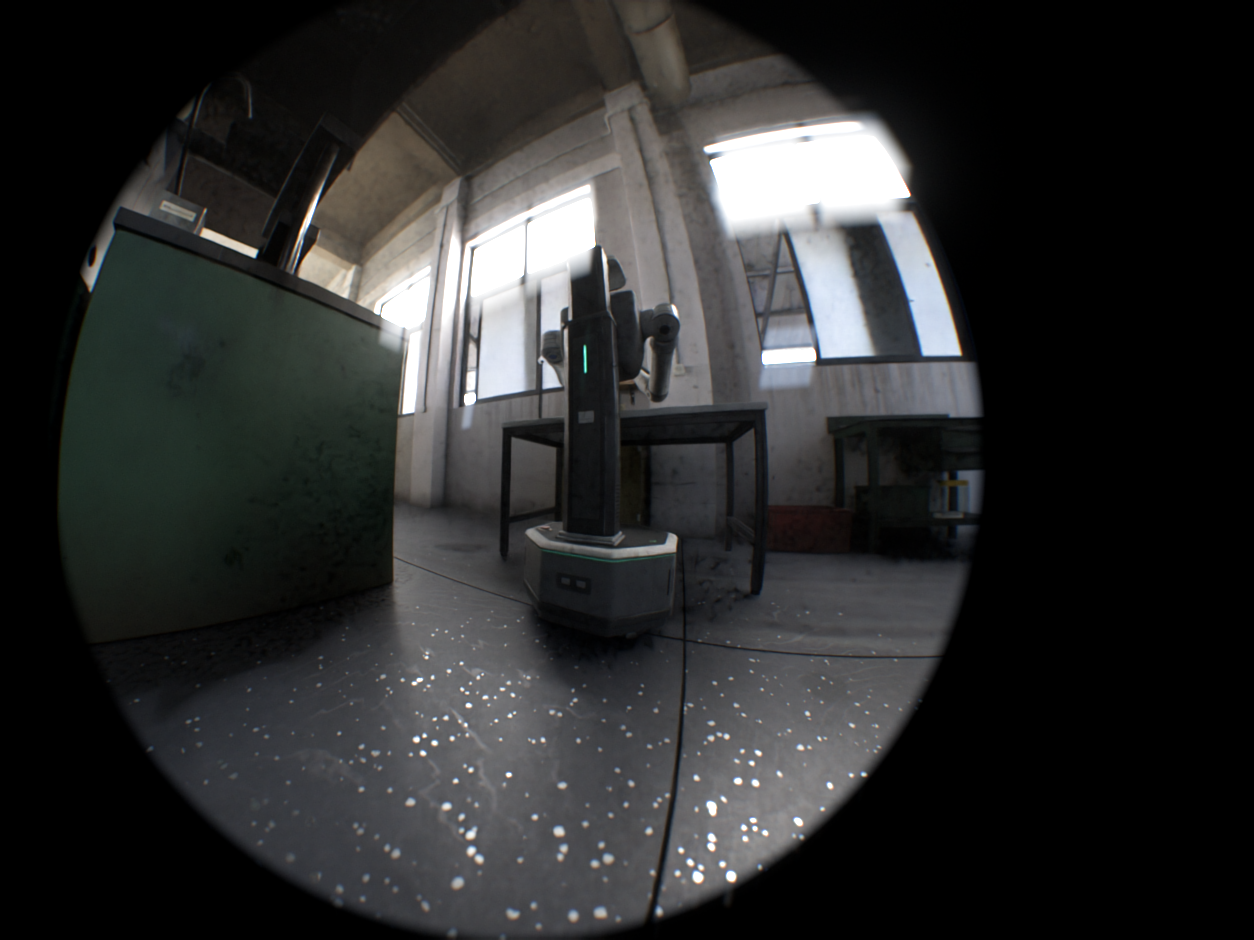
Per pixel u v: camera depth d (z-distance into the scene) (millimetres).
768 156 1790
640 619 641
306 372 776
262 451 668
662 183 2108
